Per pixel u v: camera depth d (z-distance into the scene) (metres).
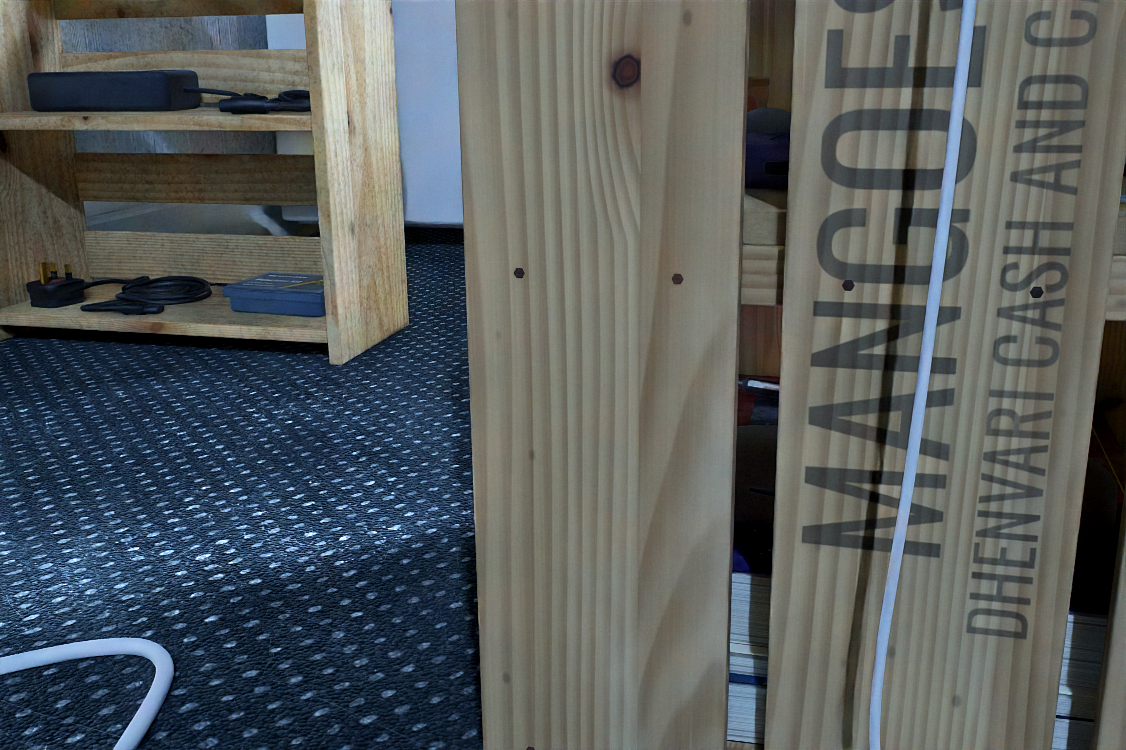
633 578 0.395
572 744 0.420
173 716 0.500
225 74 1.191
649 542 0.389
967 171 0.329
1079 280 0.329
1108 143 0.318
